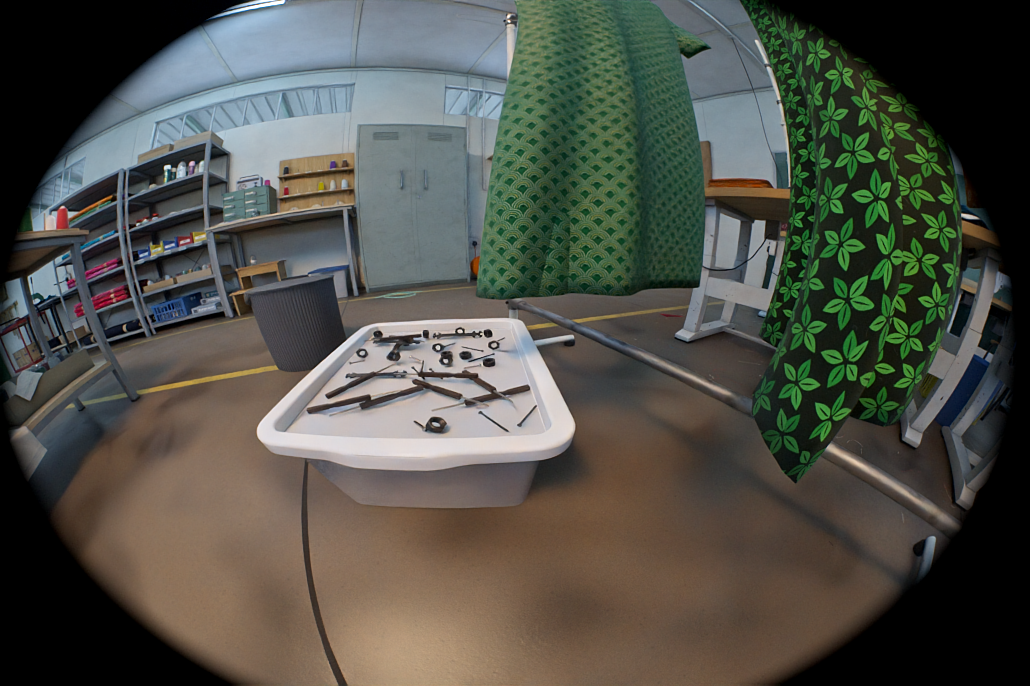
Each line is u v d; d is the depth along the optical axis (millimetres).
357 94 1402
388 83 1432
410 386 385
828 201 55
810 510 234
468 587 222
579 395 675
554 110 218
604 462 450
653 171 316
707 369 786
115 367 397
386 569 237
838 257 57
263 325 689
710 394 322
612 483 399
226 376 720
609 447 488
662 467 421
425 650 119
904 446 240
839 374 57
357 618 150
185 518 204
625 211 292
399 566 245
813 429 64
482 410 327
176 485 262
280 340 716
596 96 217
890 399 59
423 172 1815
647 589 198
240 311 1649
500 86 1826
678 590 184
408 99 1631
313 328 760
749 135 1448
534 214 286
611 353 923
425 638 138
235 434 456
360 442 230
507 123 239
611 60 173
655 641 114
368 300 1840
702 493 346
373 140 1498
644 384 716
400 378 407
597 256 329
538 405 328
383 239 1982
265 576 171
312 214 1719
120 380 417
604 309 1514
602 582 221
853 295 51
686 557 234
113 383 535
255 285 1994
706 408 584
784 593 113
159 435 372
